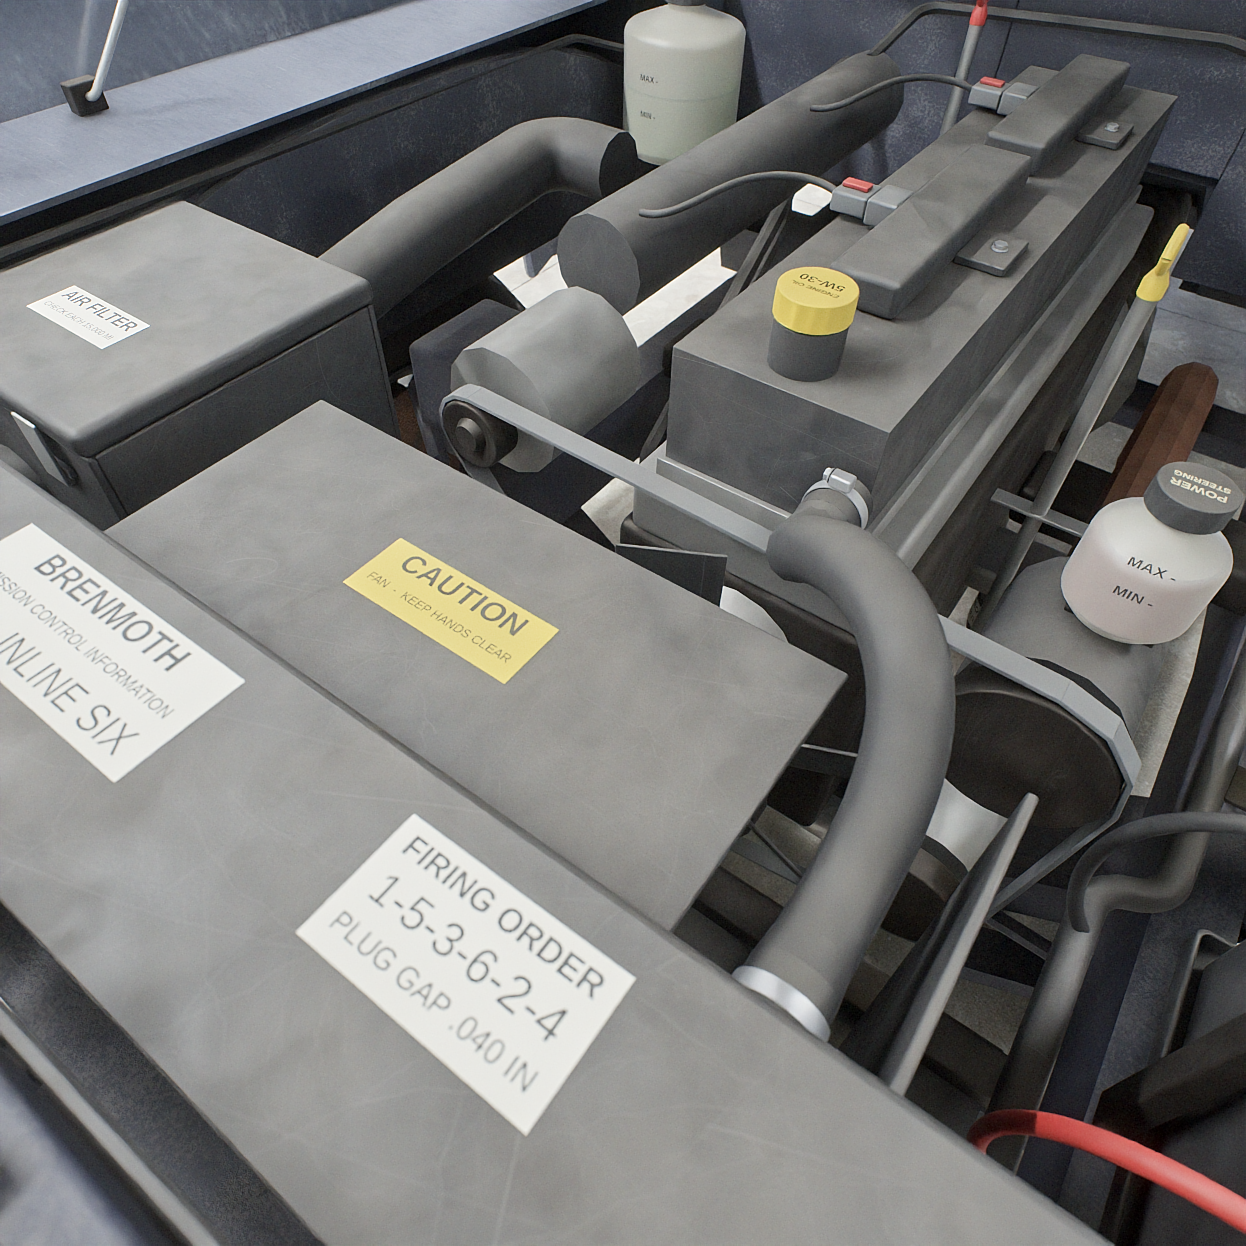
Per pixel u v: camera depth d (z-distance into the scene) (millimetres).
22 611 380
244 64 900
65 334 639
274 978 279
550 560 500
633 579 491
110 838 310
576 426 769
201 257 719
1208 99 1077
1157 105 960
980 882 409
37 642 369
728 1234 236
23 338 634
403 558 499
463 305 1351
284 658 450
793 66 1345
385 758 334
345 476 547
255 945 286
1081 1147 375
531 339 738
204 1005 273
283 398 685
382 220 838
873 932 389
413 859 307
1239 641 1016
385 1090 258
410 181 1008
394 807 320
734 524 634
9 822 313
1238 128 1077
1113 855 1008
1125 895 629
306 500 531
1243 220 1130
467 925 291
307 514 523
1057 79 922
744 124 937
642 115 1158
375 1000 275
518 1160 247
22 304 666
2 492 433
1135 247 1077
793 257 716
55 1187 202
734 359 615
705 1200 241
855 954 378
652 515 748
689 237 844
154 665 362
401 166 988
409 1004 274
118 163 758
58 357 619
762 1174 246
